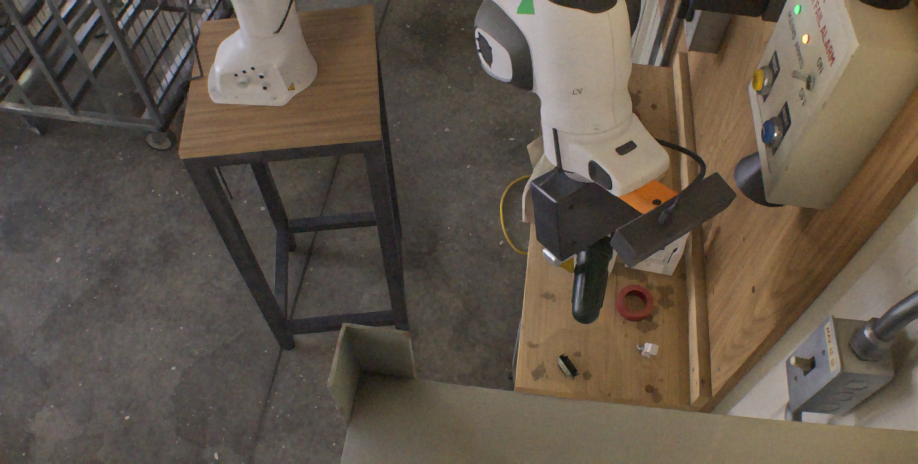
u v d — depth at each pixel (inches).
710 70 46.20
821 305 28.11
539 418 12.73
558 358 40.72
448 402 12.90
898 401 21.62
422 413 12.78
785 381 31.45
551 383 40.15
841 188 24.52
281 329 74.94
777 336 30.80
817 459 12.22
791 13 24.71
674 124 51.76
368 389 13.03
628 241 22.92
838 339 21.69
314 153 51.62
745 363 33.59
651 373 40.49
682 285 43.89
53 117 91.56
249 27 47.96
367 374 13.21
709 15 42.26
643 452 12.36
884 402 22.32
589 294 29.77
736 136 39.00
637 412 12.79
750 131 36.56
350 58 55.31
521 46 24.37
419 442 12.46
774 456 12.27
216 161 50.95
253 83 51.79
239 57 50.25
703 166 23.83
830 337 21.92
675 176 48.92
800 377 23.87
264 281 67.82
